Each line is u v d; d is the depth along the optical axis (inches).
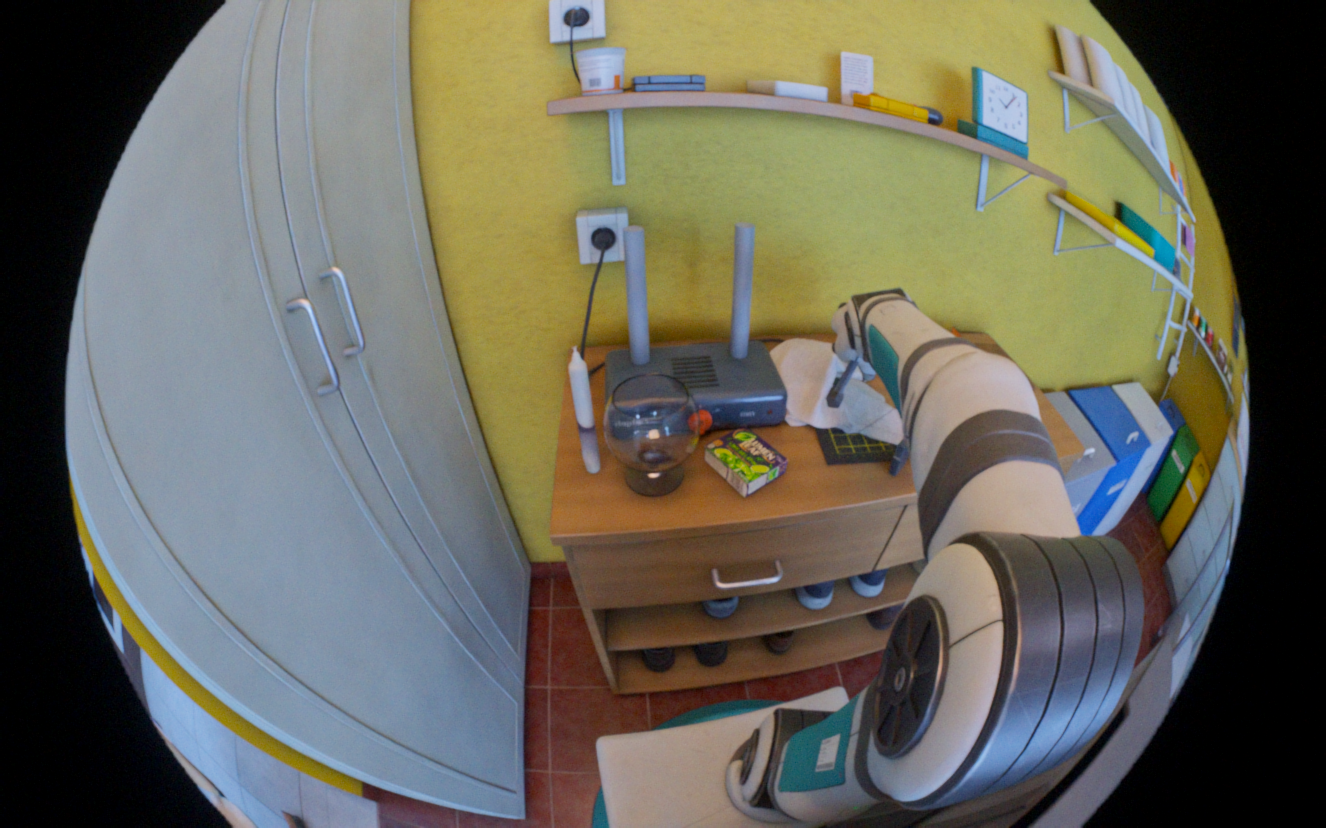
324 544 15.00
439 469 29.02
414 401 25.94
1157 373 44.80
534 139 25.95
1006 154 19.60
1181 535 36.26
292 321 13.82
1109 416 37.30
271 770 23.44
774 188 29.25
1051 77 19.23
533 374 36.86
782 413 27.03
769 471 23.63
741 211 30.22
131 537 3.91
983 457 5.91
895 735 4.17
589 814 31.08
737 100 18.89
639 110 25.45
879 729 4.74
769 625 35.35
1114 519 44.25
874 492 23.37
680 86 19.58
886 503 23.13
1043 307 35.86
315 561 14.08
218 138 6.56
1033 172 20.05
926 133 19.51
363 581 17.52
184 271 6.92
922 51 21.67
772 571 26.23
